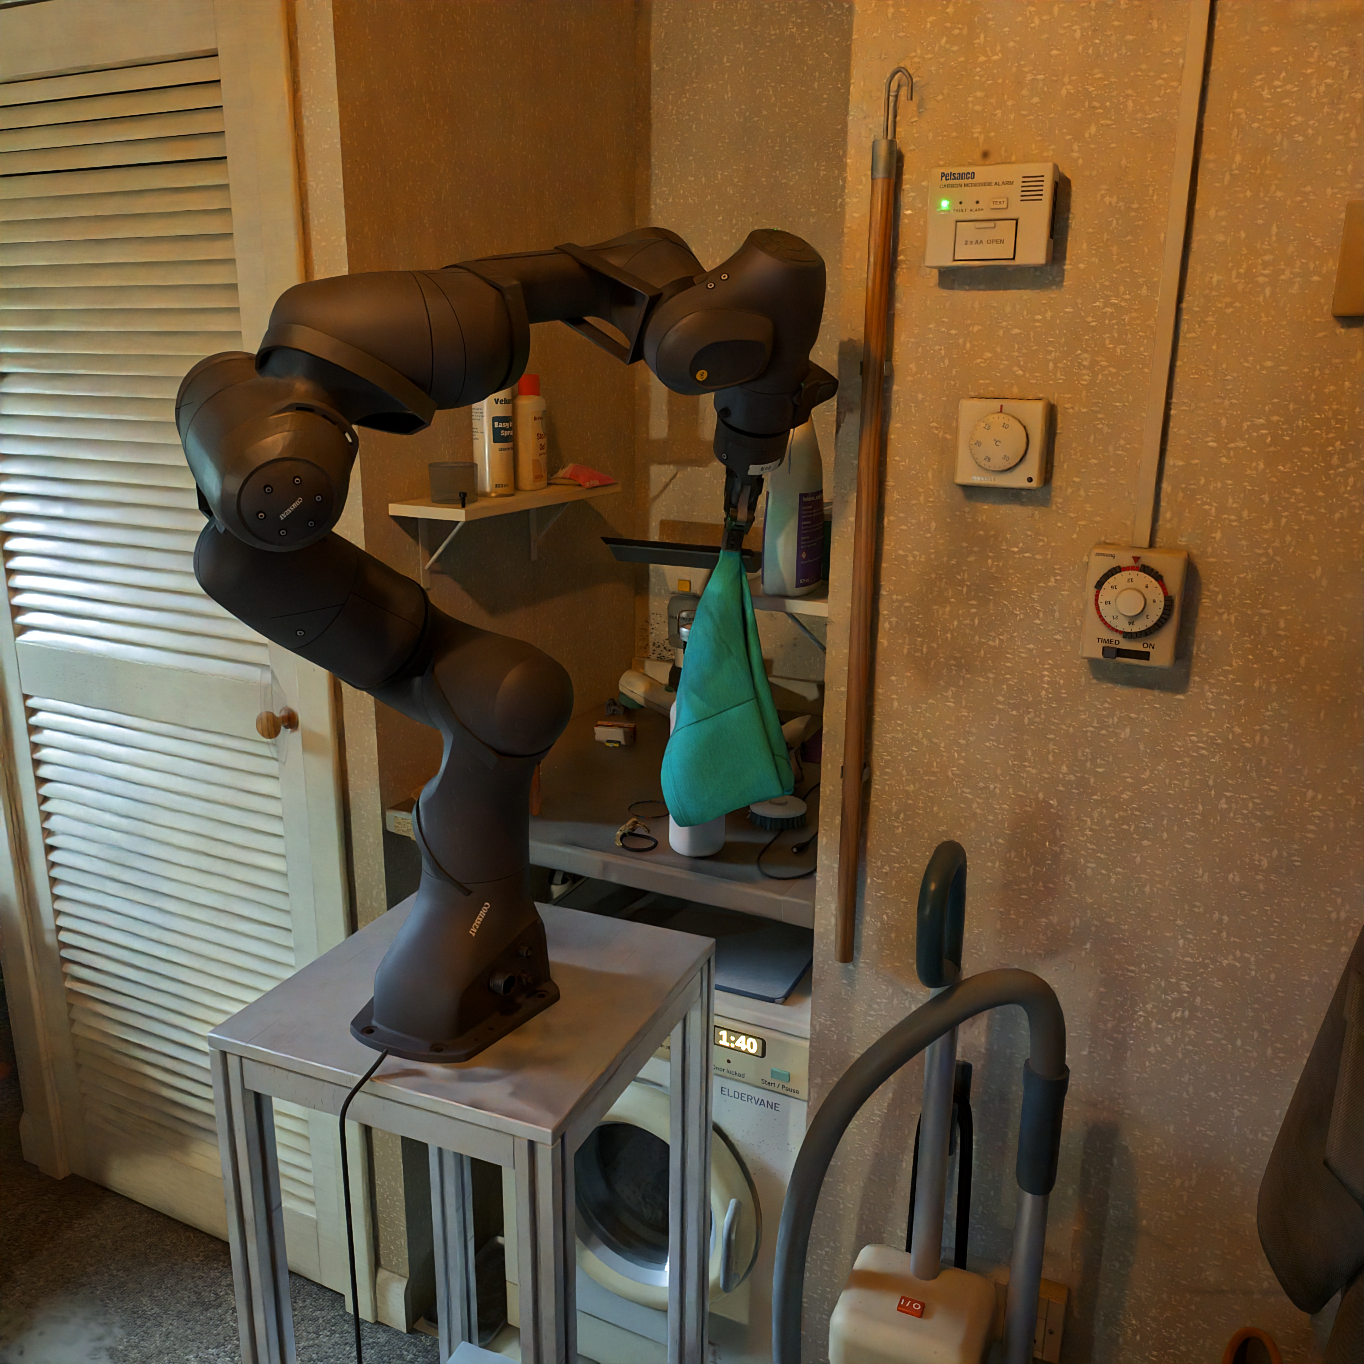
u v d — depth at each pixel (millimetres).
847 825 1349
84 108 1657
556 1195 1062
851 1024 1443
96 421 1801
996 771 1288
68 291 1764
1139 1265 1348
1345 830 1147
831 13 1900
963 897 1189
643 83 2065
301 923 1829
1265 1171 1192
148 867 1969
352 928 1793
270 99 1477
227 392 920
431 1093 1091
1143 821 1231
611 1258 1758
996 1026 1358
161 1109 2110
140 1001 2078
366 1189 1887
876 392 1223
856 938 1413
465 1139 1085
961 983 1154
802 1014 1566
